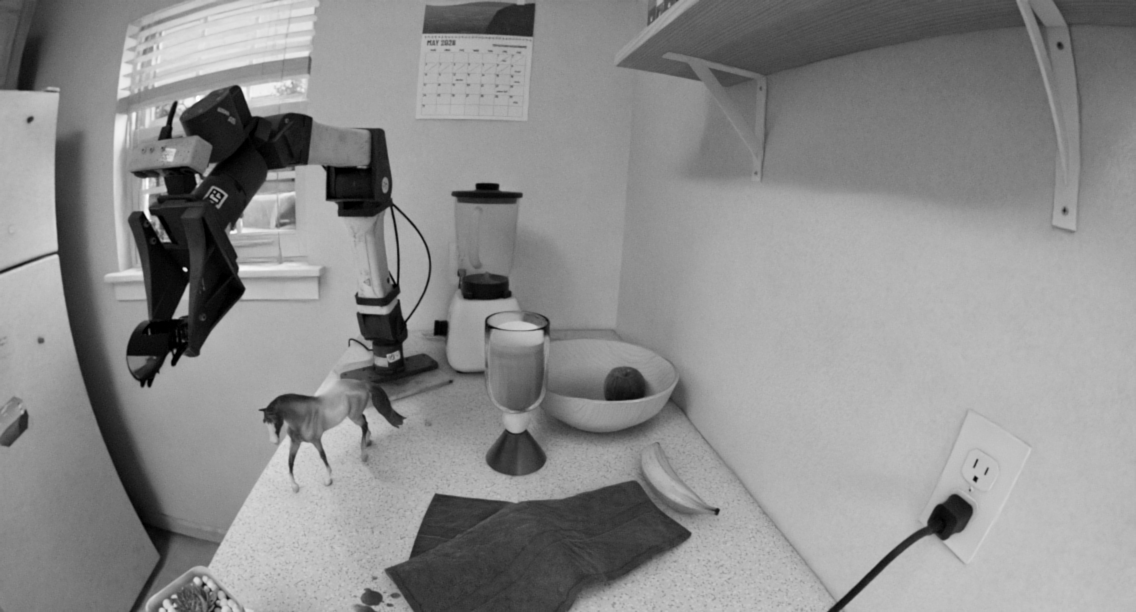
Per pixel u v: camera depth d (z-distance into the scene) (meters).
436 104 0.958
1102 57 0.082
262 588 0.314
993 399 0.218
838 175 0.396
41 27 0.439
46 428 0.533
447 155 1.005
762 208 0.543
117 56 0.658
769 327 0.534
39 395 0.523
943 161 0.261
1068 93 0.123
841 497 0.379
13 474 0.355
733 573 0.407
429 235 1.053
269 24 0.792
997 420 0.212
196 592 0.203
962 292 0.254
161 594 0.193
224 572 0.314
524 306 1.154
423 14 0.883
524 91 0.988
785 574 0.396
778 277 0.514
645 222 0.984
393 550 0.414
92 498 0.674
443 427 0.677
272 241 1.020
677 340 0.819
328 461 0.548
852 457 0.372
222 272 0.309
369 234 0.664
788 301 0.494
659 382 0.774
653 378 0.795
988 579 0.181
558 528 0.436
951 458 0.248
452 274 1.088
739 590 0.382
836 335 0.410
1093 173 0.121
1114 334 0.113
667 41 0.432
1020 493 0.177
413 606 0.337
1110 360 0.115
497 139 1.016
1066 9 0.089
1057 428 0.155
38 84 0.531
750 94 0.544
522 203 1.075
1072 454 0.137
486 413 0.733
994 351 0.221
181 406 1.025
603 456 0.632
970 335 0.245
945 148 0.256
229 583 0.303
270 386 1.075
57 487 0.527
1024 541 0.160
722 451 0.638
